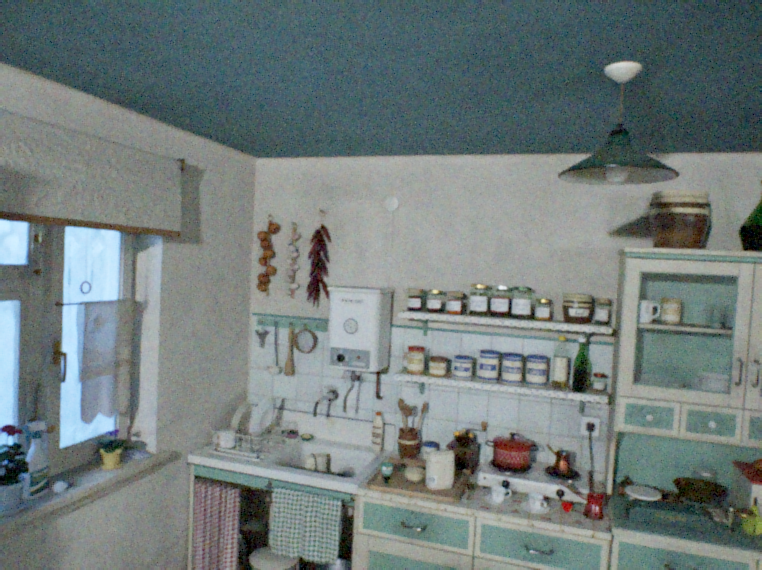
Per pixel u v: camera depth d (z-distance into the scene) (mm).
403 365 2852
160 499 2557
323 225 3004
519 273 2723
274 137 2576
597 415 2617
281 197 3119
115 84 1872
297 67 1631
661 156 2507
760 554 1970
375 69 1616
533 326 2520
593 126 2107
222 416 2996
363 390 2982
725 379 2231
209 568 2695
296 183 3088
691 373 2484
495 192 2751
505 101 1857
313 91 1854
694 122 1977
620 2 1142
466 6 1198
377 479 2460
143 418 2524
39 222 1812
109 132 2152
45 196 1836
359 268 2982
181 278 2612
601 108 1876
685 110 1844
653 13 1181
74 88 1937
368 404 2974
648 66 1480
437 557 2307
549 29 1290
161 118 2314
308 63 1593
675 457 2511
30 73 1785
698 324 2421
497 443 2510
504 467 2490
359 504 2412
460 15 1243
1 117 1683
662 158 2511
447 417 2842
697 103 1764
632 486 2259
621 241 2576
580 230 2631
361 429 2974
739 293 2150
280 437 2987
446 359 2702
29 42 1519
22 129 1750
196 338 2745
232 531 2661
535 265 2698
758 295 2129
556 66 1518
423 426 2882
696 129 2067
